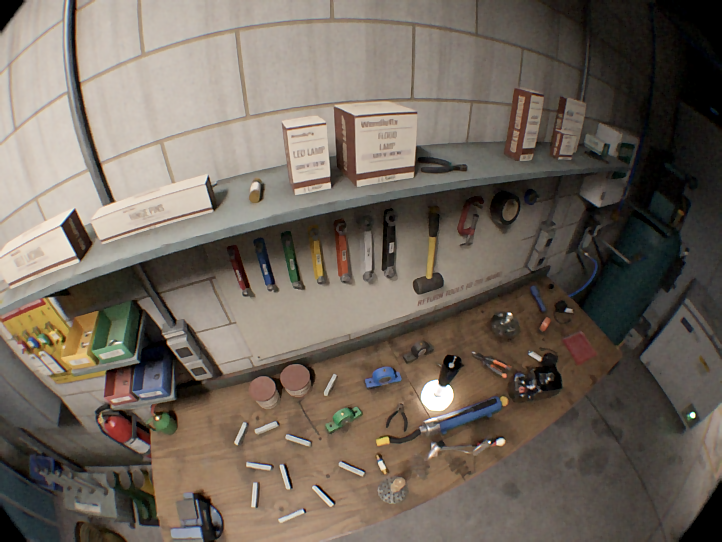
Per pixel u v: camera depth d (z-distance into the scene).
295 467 0.849
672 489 0.705
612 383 1.731
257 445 0.905
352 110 0.490
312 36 0.493
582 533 0.901
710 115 2.099
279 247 0.789
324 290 0.949
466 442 0.888
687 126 1.109
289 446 0.909
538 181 1.001
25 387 0.570
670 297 1.803
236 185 0.588
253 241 0.747
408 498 0.755
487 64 0.647
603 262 2.009
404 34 0.543
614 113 0.933
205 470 0.809
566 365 1.070
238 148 0.598
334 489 0.791
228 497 0.742
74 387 0.801
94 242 0.459
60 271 0.390
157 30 0.359
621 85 0.829
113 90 0.393
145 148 0.506
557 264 1.558
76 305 0.632
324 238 0.824
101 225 0.426
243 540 0.626
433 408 0.994
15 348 0.564
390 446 0.905
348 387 1.094
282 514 0.715
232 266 0.768
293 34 0.477
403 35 0.544
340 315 1.055
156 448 0.841
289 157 0.487
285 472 0.811
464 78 0.660
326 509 0.736
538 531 1.042
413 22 0.526
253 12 0.416
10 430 0.730
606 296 1.629
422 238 0.962
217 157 0.591
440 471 0.818
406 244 0.953
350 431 0.955
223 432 0.933
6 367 0.483
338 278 0.939
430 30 0.549
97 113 0.403
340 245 0.823
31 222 0.434
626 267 1.418
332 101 0.606
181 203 0.469
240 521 0.680
